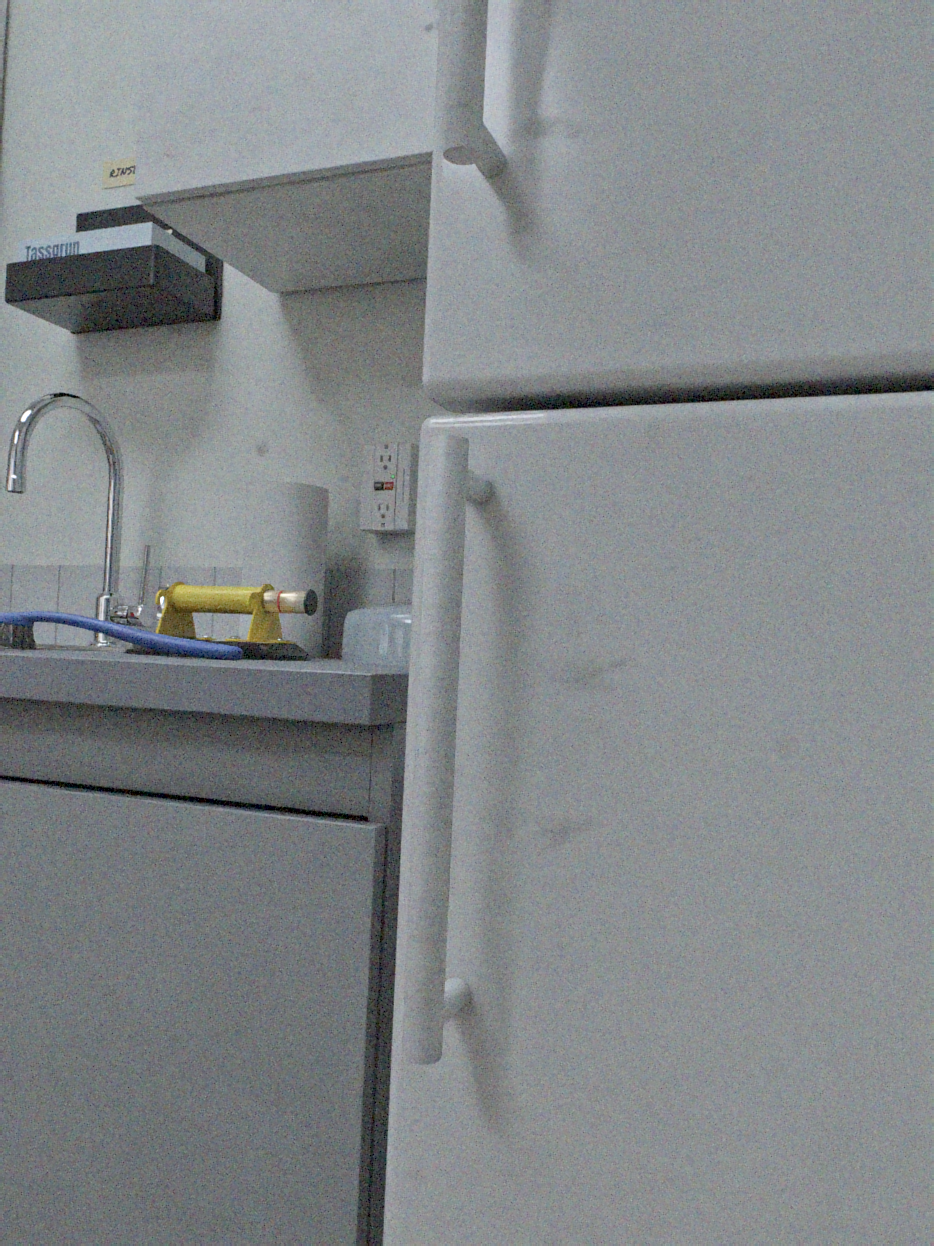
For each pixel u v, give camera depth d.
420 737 0.531
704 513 0.541
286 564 1.275
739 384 0.547
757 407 0.535
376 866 0.717
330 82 1.080
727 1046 0.525
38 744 0.854
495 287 0.591
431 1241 0.580
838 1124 0.504
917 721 0.498
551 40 0.585
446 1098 0.580
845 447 0.516
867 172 0.518
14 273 1.457
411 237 1.239
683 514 0.545
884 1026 0.498
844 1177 0.502
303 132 1.089
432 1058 0.524
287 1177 0.728
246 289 1.489
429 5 1.040
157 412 1.539
